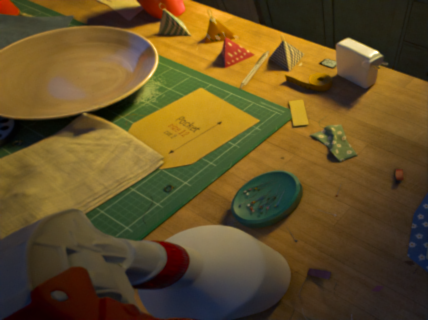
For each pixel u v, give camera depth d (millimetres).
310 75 517
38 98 464
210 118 456
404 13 1319
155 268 142
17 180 390
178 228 364
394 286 328
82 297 82
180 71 517
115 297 99
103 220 366
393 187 396
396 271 337
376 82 508
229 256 199
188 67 524
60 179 391
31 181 385
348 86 502
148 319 95
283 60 516
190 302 182
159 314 191
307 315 312
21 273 77
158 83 499
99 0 642
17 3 635
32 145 414
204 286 182
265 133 442
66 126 426
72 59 514
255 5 1785
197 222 368
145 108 469
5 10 577
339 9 1485
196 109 466
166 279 150
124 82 488
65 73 500
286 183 375
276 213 348
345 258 345
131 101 477
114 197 383
